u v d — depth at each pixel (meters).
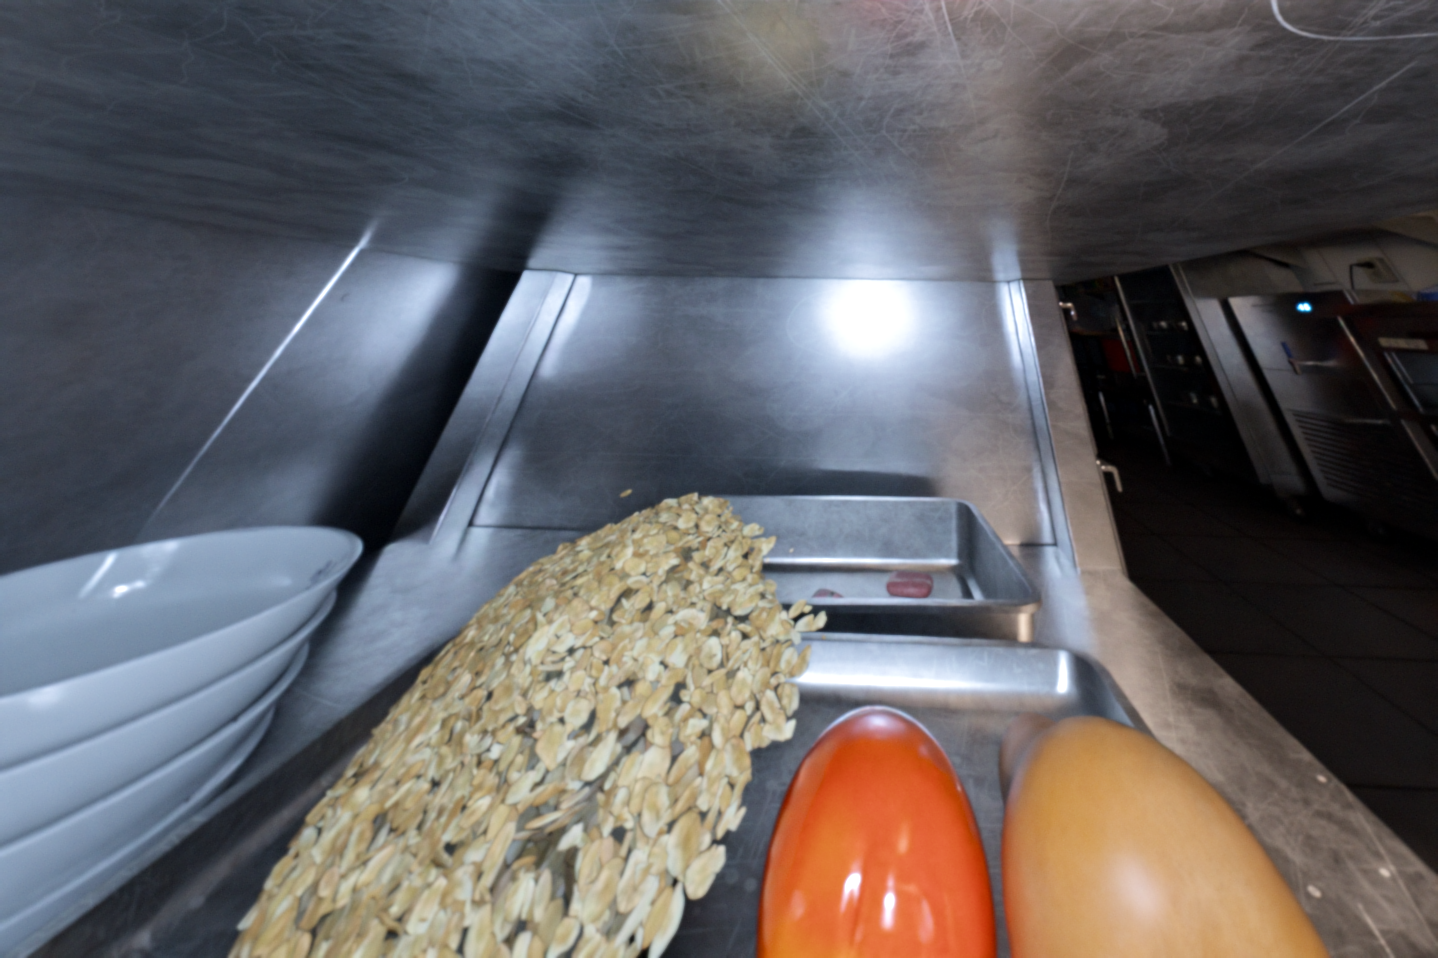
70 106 0.124
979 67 0.096
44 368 0.236
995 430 0.446
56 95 0.118
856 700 0.192
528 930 0.103
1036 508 0.409
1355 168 0.150
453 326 0.472
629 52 0.094
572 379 0.479
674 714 0.135
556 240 0.321
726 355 0.492
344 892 0.112
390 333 0.409
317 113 0.125
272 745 0.196
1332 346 1.467
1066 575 0.345
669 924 0.106
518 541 0.379
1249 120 0.118
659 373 0.482
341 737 0.162
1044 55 0.092
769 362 0.487
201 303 0.292
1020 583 0.265
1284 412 1.629
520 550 0.365
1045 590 0.325
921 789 0.111
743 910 0.123
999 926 0.121
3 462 0.226
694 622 0.156
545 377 0.481
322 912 0.110
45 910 0.118
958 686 0.197
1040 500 0.413
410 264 0.426
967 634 0.235
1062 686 0.197
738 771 0.127
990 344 0.496
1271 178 0.161
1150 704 0.228
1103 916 0.088
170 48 0.096
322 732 0.158
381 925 0.104
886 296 0.530
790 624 0.162
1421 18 0.079
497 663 0.144
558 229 0.281
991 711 0.189
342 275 0.369
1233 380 1.732
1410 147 0.132
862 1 0.077
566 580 0.169
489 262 0.459
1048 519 0.404
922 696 0.194
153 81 0.110
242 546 0.214
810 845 0.103
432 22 0.085
